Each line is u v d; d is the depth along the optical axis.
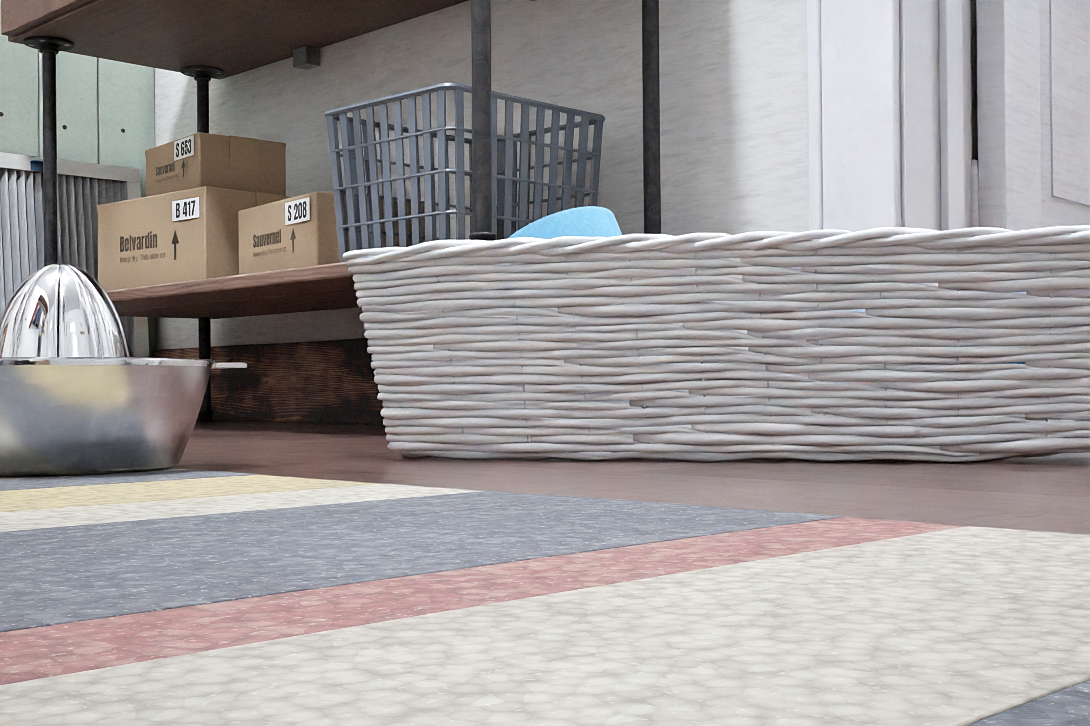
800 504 0.645
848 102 1.522
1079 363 0.931
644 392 1.011
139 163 2.653
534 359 1.031
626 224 1.782
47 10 2.075
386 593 0.357
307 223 1.769
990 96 1.584
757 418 0.992
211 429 1.969
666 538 0.478
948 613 0.317
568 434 1.031
